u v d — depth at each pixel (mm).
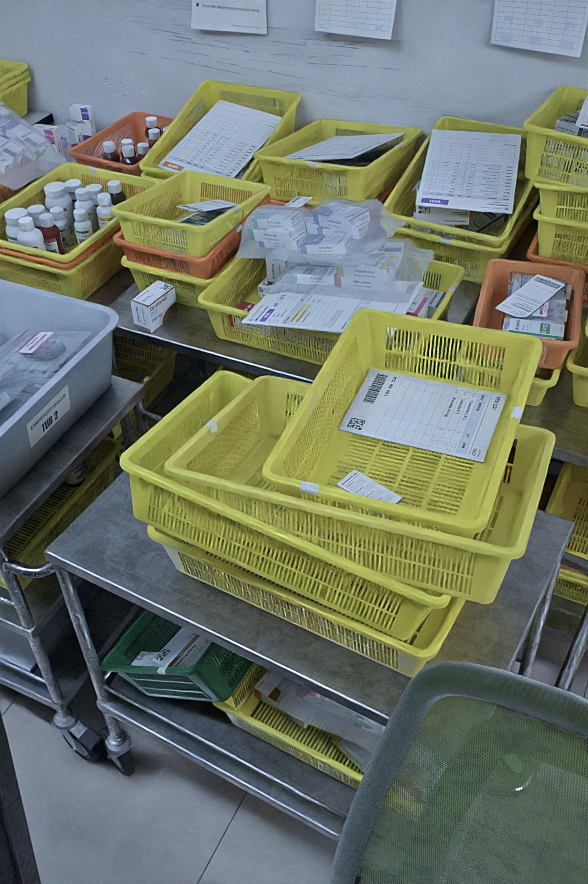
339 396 1259
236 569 1222
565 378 1667
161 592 1319
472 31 2020
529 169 1775
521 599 1290
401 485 1277
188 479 1099
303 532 1091
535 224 2183
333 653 1231
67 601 1467
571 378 1667
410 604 1077
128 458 1138
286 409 1376
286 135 2310
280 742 1570
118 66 2512
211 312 1741
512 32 1968
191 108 2333
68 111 2697
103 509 1449
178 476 1103
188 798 1862
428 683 818
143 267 1842
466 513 1125
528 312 1587
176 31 2359
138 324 1823
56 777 1905
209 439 1212
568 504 1987
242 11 2228
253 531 1114
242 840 1793
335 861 1014
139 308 1789
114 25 2433
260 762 1589
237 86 2342
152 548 1383
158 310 1811
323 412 1210
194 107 2345
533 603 1284
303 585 1136
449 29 2040
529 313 1584
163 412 2384
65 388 1586
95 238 1915
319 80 2264
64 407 1608
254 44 2282
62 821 1833
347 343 1268
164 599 1309
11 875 945
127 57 2479
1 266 1980
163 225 1742
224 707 1563
